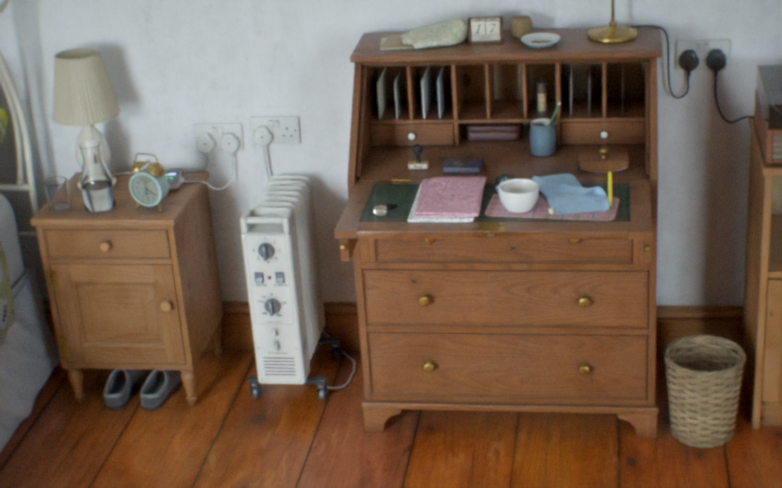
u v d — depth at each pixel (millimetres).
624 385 3794
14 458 3938
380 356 3859
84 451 3950
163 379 4281
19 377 4074
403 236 3354
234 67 4070
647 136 3593
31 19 4093
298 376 4024
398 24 3949
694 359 3864
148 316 4019
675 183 4036
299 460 3842
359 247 3726
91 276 3983
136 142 4214
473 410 3878
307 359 4062
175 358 4060
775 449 3755
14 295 4099
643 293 3672
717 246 4099
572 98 3934
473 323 3777
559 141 3813
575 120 3780
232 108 4125
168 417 4094
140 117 4177
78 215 3928
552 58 3666
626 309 3698
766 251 3629
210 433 3999
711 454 3751
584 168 3617
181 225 3955
